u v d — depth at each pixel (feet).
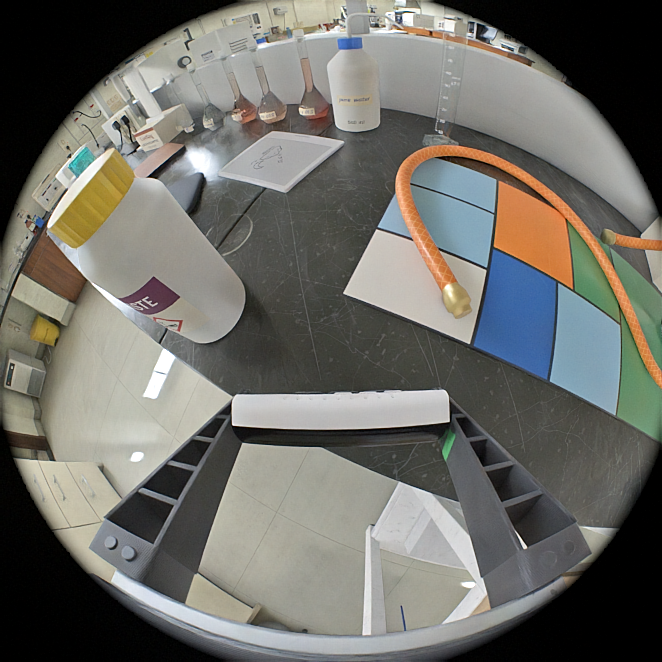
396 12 5.890
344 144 1.000
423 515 2.234
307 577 2.502
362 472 3.011
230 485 3.104
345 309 0.708
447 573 2.269
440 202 0.799
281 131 1.135
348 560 2.567
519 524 0.166
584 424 0.490
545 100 0.555
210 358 0.710
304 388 0.649
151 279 0.403
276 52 0.878
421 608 2.063
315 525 2.811
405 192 0.759
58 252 3.836
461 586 2.120
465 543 0.781
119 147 2.053
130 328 4.285
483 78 0.660
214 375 0.691
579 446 0.472
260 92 1.240
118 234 0.302
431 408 0.264
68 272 4.407
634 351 0.502
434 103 0.961
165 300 0.466
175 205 0.409
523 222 0.739
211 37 0.998
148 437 3.464
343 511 2.849
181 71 1.548
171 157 1.244
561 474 0.459
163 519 0.181
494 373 0.597
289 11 5.431
